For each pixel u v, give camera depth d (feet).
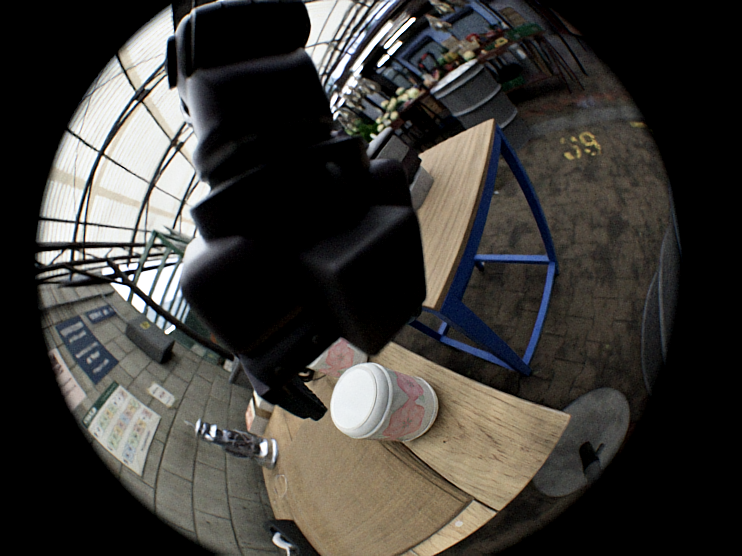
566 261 2.186
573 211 2.256
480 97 3.459
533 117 3.875
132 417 1.122
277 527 0.376
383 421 0.489
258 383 0.222
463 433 0.504
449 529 0.176
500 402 0.479
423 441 0.596
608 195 1.450
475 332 1.083
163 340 3.791
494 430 0.423
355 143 0.172
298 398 0.256
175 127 4.878
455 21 8.468
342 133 1.443
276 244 0.167
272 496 0.832
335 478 0.696
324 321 0.229
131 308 3.881
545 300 2.006
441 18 8.902
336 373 1.076
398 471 0.534
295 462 0.981
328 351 1.035
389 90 14.270
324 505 0.559
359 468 0.669
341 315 0.170
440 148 1.828
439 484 0.385
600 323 1.255
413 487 0.431
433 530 0.198
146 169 4.370
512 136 3.944
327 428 1.034
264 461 1.114
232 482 1.630
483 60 3.570
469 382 0.632
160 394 2.413
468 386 0.624
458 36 10.676
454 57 5.131
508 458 0.303
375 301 0.165
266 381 0.189
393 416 0.507
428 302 0.950
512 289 2.981
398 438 0.543
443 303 0.938
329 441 0.941
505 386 2.169
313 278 0.166
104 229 2.836
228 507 0.921
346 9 4.351
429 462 0.503
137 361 2.545
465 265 1.006
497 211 4.129
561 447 0.711
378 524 0.333
